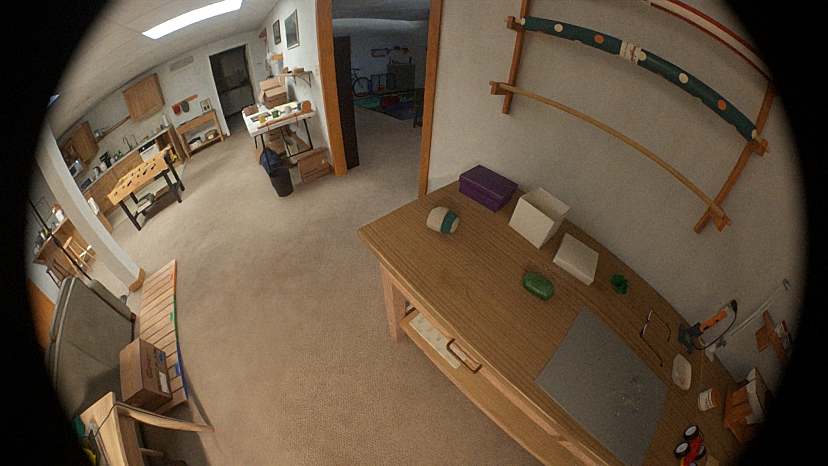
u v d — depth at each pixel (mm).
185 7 609
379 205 2131
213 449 614
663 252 464
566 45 427
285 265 1596
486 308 484
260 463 659
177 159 2907
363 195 2232
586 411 303
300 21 1447
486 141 864
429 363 1191
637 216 511
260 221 1922
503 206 740
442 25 677
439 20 660
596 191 603
